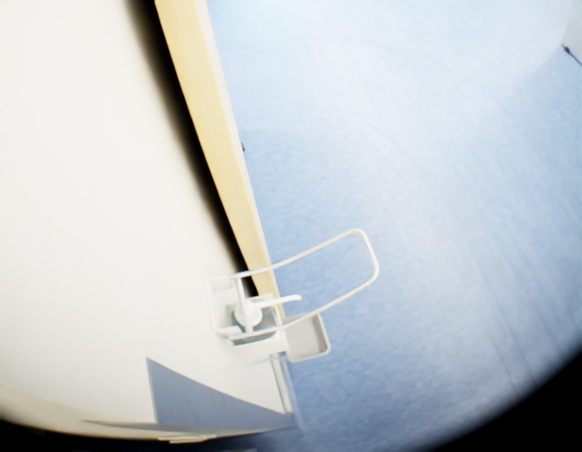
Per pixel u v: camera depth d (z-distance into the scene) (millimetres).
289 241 1794
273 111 2501
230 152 608
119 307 197
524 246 1455
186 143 721
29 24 205
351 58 2768
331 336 1359
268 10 3353
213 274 572
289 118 2437
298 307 1504
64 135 215
